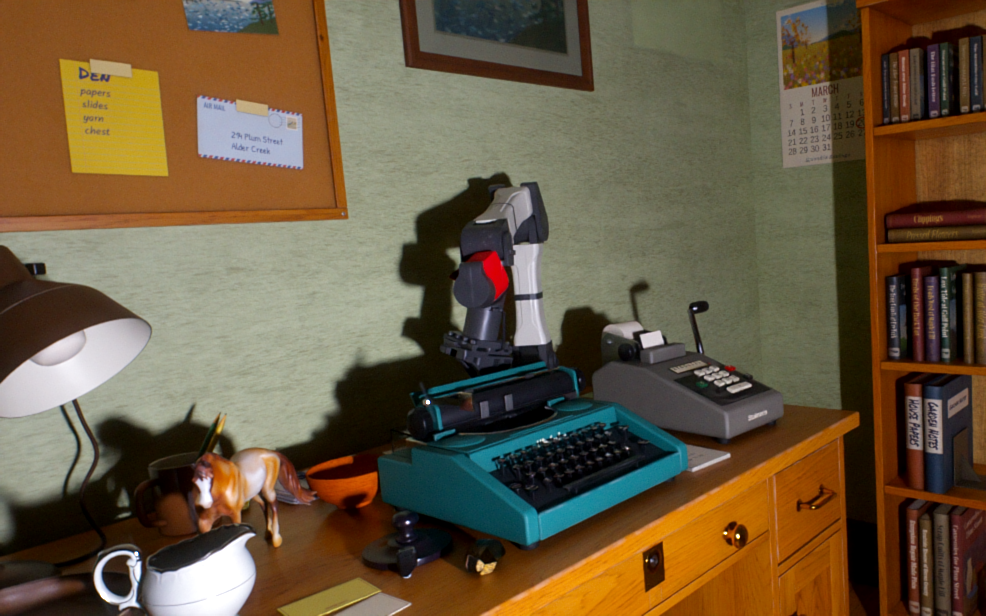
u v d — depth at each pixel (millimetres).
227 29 1214
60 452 1070
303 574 879
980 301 1818
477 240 1244
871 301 1935
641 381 1380
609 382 1438
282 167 1287
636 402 1396
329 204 1353
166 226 1161
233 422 1247
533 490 928
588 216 1878
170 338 1173
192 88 1178
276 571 893
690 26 2182
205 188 1196
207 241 1210
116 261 1116
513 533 893
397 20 1460
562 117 1802
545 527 899
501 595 794
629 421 1154
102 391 1106
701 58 2227
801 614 1278
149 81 1132
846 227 2286
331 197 1355
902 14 1935
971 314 1832
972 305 1831
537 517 890
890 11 1898
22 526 1039
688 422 1316
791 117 2346
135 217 1118
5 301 748
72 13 1059
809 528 1342
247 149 1241
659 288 2102
